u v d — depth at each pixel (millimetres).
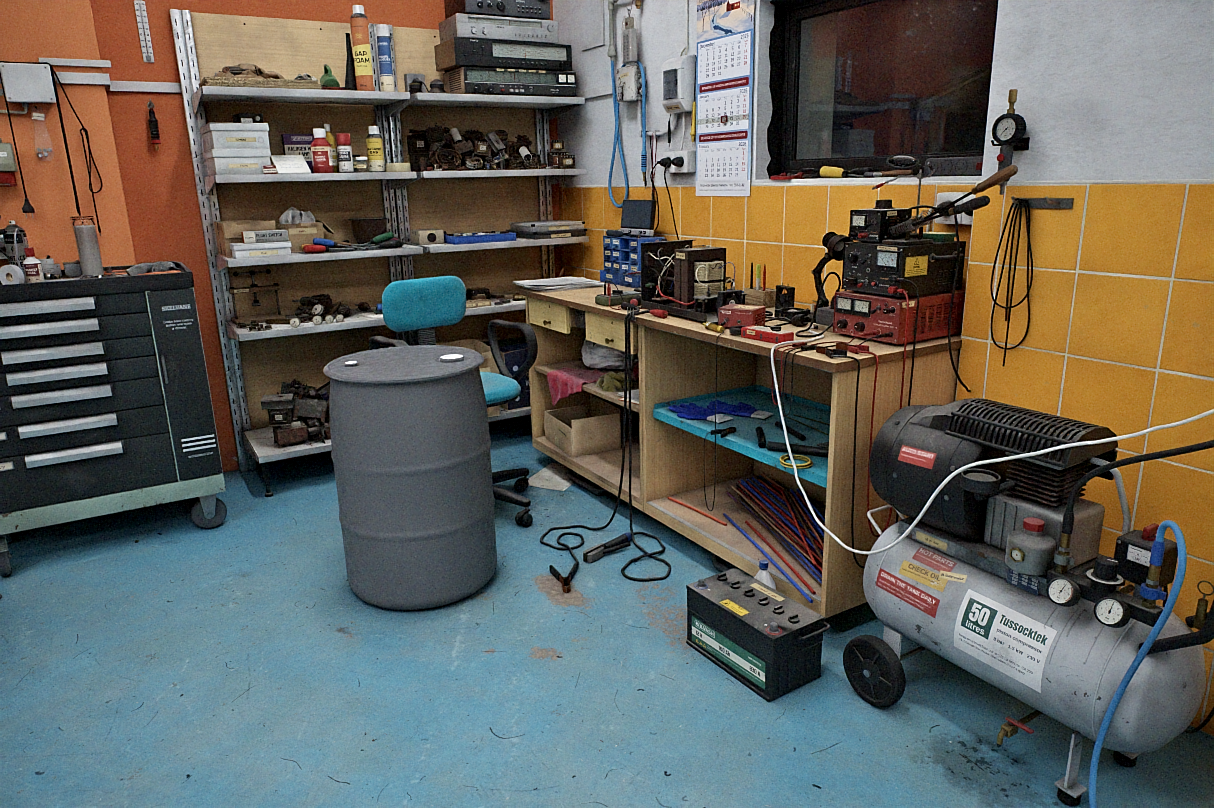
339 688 2094
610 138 3767
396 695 2060
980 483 1642
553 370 3488
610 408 3521
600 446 3435
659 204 3506
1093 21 1821
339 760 1832
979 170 2269
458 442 2366
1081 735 1625
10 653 2292
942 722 1907
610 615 2411
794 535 2510
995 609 1717
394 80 3675
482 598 2528
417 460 2310
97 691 2108
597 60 3758
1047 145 1952
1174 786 1693
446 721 1956
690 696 2026
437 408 2308
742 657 2059
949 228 2318
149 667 2208
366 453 2307
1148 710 1497
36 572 2776
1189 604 1834
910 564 1902
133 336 2778
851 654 2008
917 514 1871
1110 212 1846
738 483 3060
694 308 2679
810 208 2761
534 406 3627
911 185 2403
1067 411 2005
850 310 2254
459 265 4039
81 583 2690
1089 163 1876
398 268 3870
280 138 3502
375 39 3597
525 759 1821
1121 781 1711
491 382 3078
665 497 2945
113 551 2923
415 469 2311
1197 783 1700
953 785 1712
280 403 3366
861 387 2075
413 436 2291
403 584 2404
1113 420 1913
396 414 2272
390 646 2279
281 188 3547
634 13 3455
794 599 2296
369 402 2274
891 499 1921
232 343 3566
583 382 3228
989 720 1910
